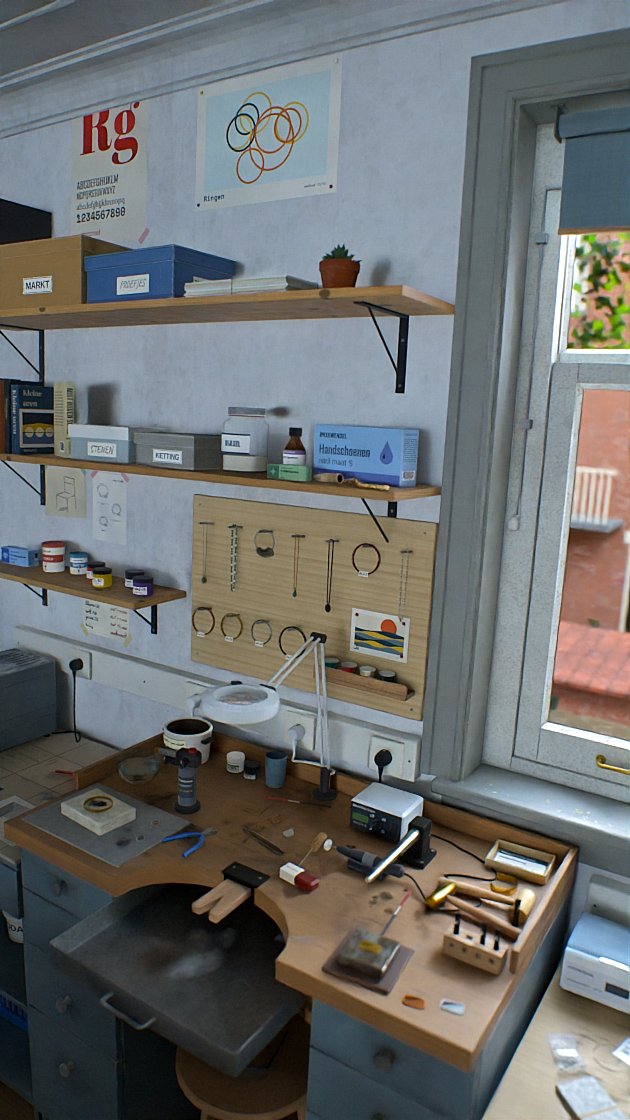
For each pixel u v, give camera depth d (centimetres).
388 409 171.8
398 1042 120.8
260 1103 138.9
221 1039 123.7
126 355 212.4
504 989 122.2
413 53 157.3
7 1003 215.4
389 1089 123.1
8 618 257.5
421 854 156.9
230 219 187.8
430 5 151.5
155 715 225.1
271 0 161.7
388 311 158.2
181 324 200.4
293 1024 158.8
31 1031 179.1
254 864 154.9
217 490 201.2
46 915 168.4
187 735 193.8
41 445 215.3
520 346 170.2
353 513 178.5
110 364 216.2
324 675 177.5
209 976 138.2
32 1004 177.0
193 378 200.6
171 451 182.7
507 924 135.9
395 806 166.1
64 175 216.6
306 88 171.7
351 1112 128.2
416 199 161.6
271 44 172.3
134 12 171.5
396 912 140.7
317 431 168.5
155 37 180.1
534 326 162.6
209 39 177.8
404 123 160.6
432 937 134.6
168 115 193.8
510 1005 125.9
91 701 239.8
